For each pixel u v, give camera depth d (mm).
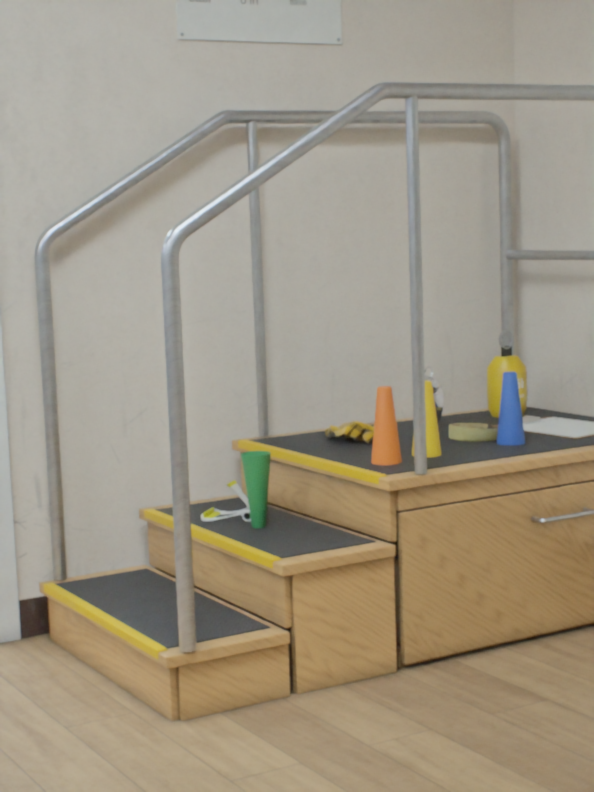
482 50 4184
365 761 2733
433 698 3070
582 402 4122
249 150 3768
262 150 3850
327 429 3760
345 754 2772
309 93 3907
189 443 3819
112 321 3677
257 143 3841
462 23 4140
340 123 3029
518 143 4262
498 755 2740
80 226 3610
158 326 3743
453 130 4158
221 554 3348
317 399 4008
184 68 3714
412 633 3264
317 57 3909
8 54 3478
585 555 3507
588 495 3494
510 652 3367
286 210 3904
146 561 3787
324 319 3996
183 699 2984
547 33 4105
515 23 4223
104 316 3664
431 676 3215
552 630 3475
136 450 3743
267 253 3886
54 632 3573
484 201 4237
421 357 3193
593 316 4048
